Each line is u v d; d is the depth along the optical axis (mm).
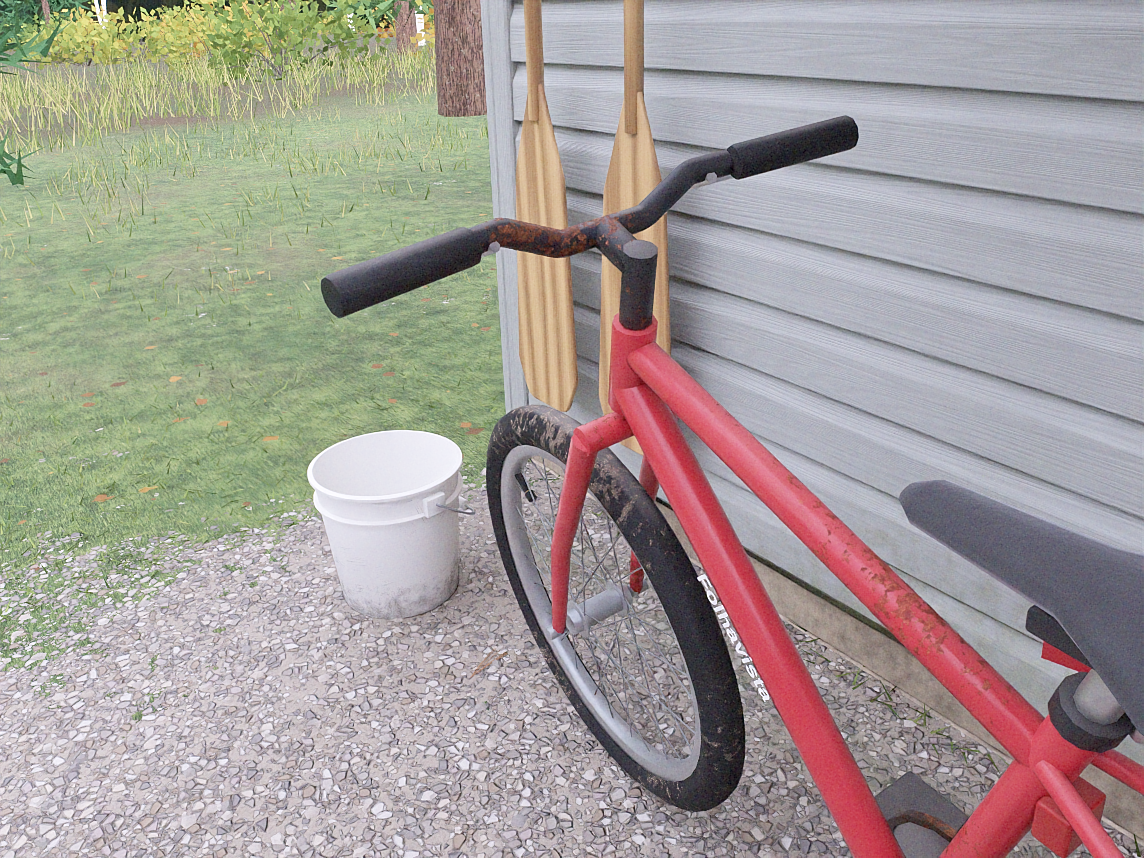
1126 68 829
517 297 1817
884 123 1055
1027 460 1024
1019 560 462
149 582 1596
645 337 740
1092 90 859
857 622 1331
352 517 1389
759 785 1149
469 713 1282
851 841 726
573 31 1466
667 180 753
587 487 861
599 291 1603
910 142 1035
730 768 900
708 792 947
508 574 1270
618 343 750
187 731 1257
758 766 1178
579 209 1587
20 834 1094
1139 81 823
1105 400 932
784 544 1393
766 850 1059
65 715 1289
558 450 941
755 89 1207
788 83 1165
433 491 1407
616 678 1342
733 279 1327
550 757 1203
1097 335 925
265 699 1316
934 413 1109
